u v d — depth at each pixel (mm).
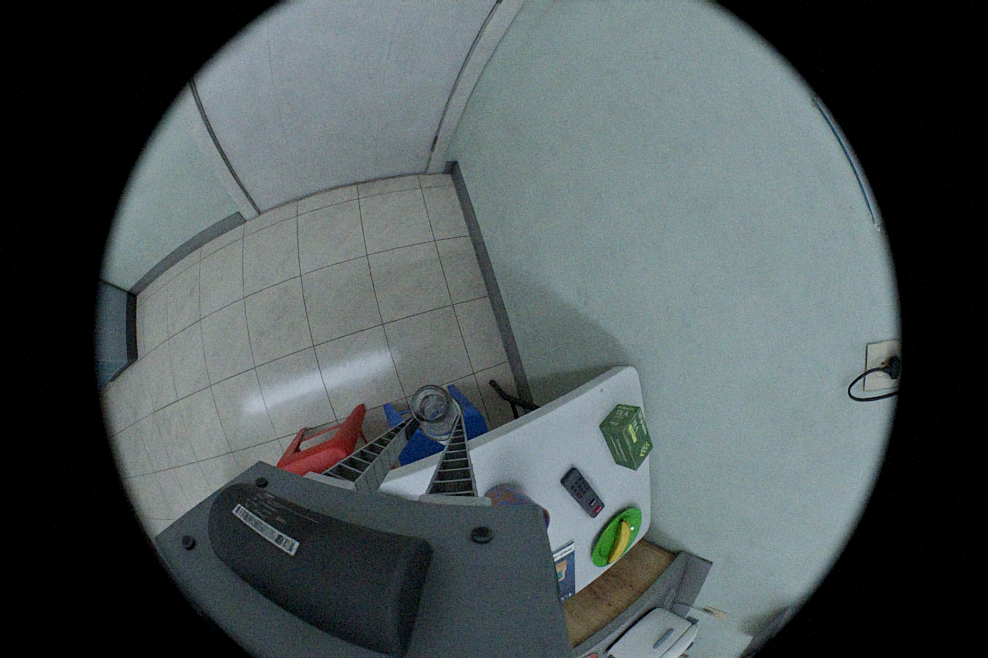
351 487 86
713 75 131
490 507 69
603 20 193
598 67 315
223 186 438
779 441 245
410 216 1090
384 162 917
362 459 124
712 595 305
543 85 475
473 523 61
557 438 445
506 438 404
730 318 336
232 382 683
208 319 629
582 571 457
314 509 55
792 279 198
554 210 677
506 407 1213
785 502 196
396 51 353
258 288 770
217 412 621
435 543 52
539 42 374
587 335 728
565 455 450
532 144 635
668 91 235
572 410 463
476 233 1158
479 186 1001
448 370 1115
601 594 469
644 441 461
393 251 1051
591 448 478
